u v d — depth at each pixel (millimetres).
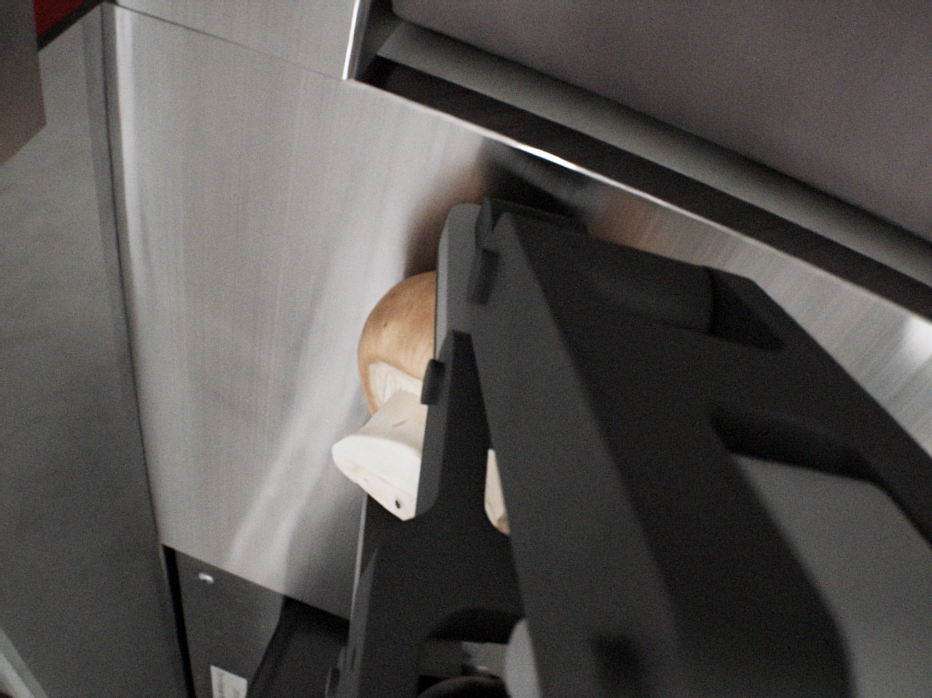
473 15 112
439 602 72
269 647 280
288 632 280
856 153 109
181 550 272
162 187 150
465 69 132
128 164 148
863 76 99
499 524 145
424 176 132
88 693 318
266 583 271
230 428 205
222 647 347
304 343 172
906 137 103
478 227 117
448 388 84
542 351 52
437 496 77
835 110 104
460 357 85
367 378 142
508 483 54
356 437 125
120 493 232
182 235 158
